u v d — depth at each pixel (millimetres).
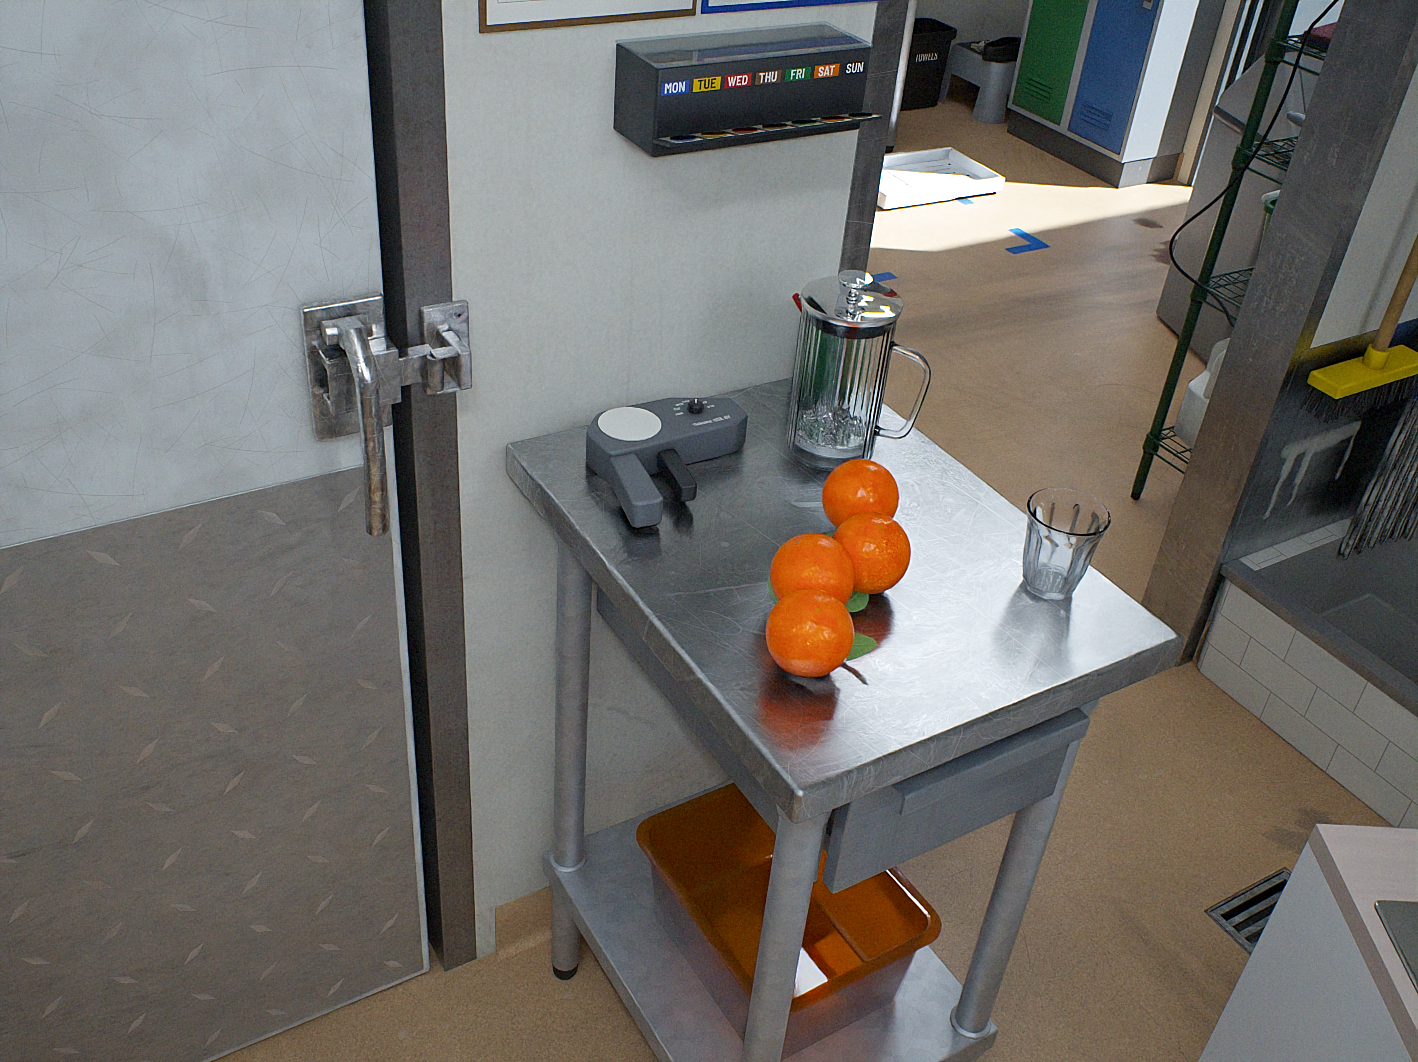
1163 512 3117
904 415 3386
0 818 1422
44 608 1317
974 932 2102
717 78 1290
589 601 1569
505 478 1530
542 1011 1929
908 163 4806
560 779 1727
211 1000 1740
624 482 1365
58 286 1161
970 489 1472
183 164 1160
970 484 1480
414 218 1300
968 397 3486
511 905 1960
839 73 1361
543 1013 1927
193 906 1634
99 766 1451
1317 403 2389
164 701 1450
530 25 1250
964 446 3286
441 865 1835
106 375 1225
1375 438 2576
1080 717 1265
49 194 1118
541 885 1976
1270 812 2362
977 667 1230
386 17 1188
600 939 1737
